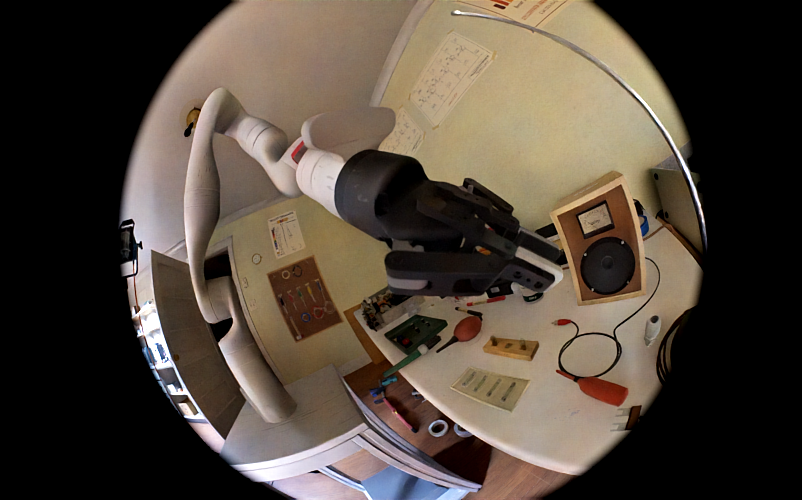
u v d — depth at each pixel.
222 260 1.665
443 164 0.973
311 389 0.232
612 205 0.103
